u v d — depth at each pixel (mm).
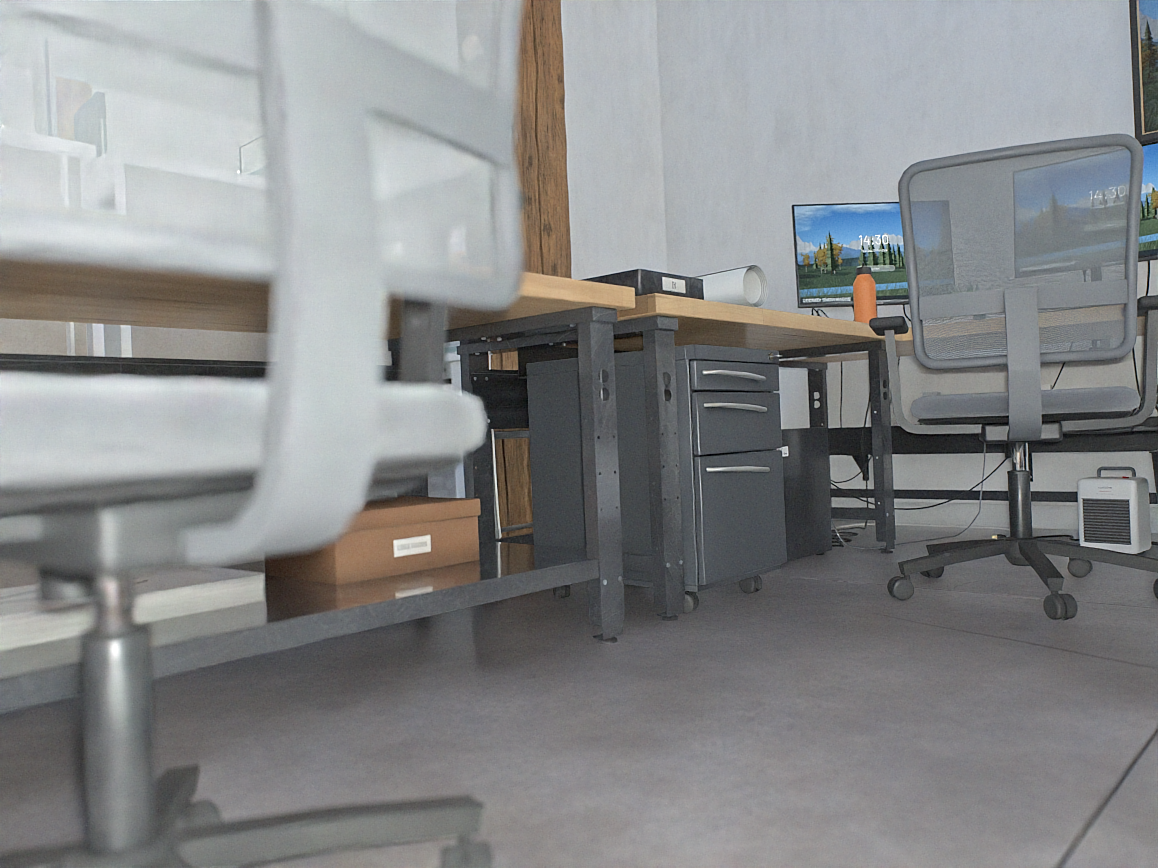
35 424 470
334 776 1216
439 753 1288
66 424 482
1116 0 3303
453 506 1871
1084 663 1611
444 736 1360
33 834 1070
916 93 3801
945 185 2050
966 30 3659
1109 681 1499
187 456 536
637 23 4571
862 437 3810
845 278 3344
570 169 4158
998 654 1695
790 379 4228
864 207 3368
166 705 1584
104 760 699
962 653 1713
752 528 2271
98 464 498
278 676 1750
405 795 1142
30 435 467
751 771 1174
